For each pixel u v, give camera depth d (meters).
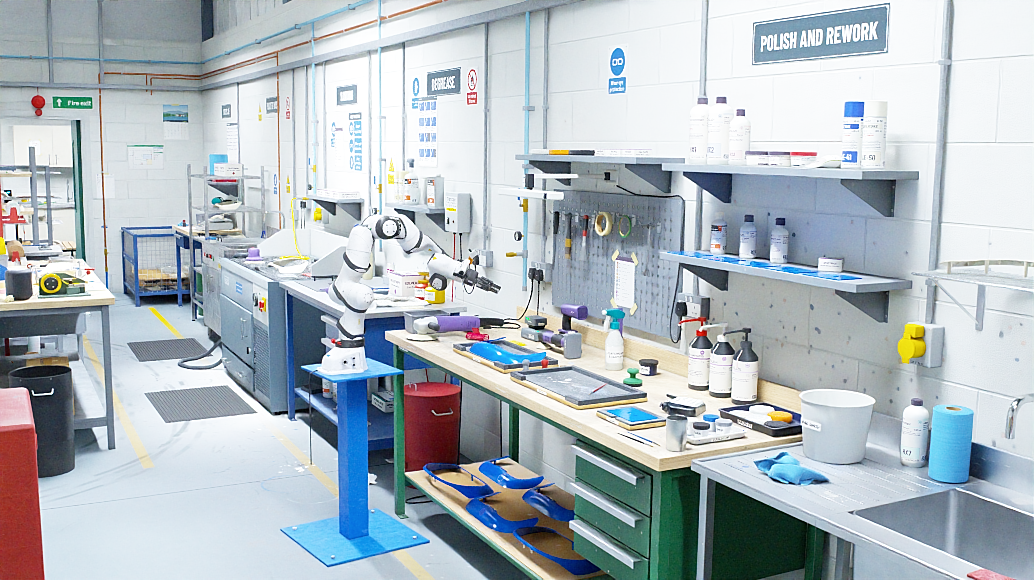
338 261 6.812
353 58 7.323
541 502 4.482
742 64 3.610
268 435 6.293
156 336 9.485
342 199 7.184
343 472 4.600
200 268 10.184
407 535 4.668
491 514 4.302
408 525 4.826
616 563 3.202
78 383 6.717
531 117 5.011
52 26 11.624
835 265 3.183
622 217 4.202
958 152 2.823
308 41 8.146
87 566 4.279
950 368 2.886
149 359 8.435
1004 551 2.559
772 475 2.730
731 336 3.746
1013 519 2.535
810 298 3.373
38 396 5.347
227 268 7.702
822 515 2.461
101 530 4.687
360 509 4.621
